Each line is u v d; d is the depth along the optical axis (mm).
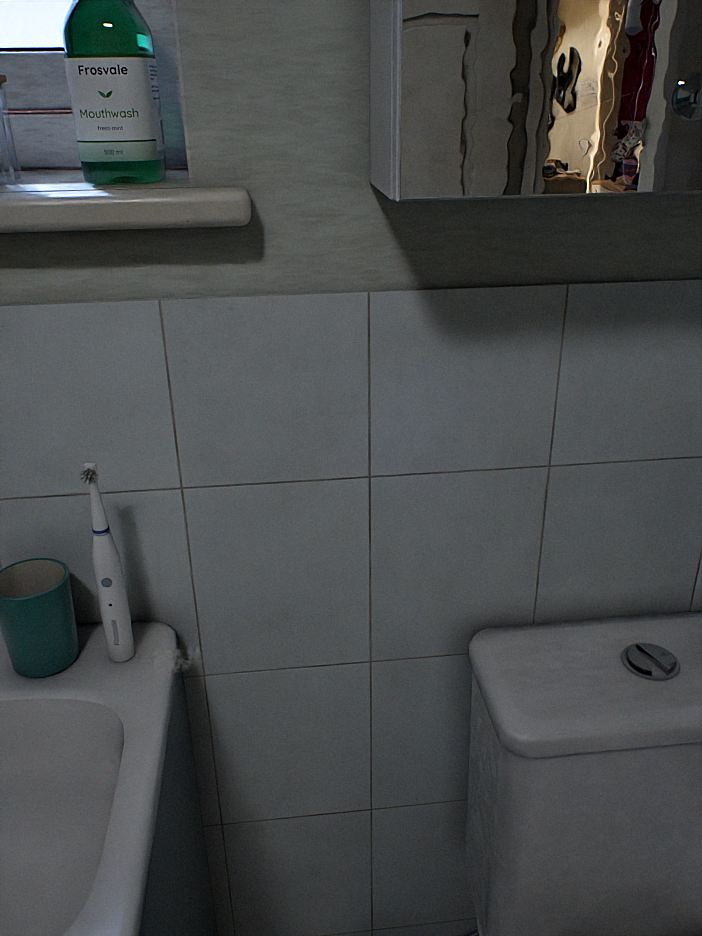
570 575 944
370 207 746
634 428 869
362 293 771
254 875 1102
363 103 707
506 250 777
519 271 788
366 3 674
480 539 908
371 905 1156
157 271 749
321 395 811
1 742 803
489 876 929
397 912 1169
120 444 810
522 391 835
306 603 918
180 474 831
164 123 887
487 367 819
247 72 686
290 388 805
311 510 867
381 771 1045
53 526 840
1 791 818
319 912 1150
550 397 841
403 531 892
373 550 898
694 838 893
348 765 1034
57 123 875
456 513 889
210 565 882
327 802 1058
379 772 1045
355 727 1007
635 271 801
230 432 818
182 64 679
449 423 841
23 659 797
